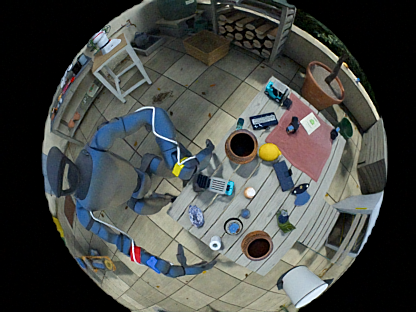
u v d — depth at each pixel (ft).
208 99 5.198
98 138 1.209
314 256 4.119
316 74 3.852
